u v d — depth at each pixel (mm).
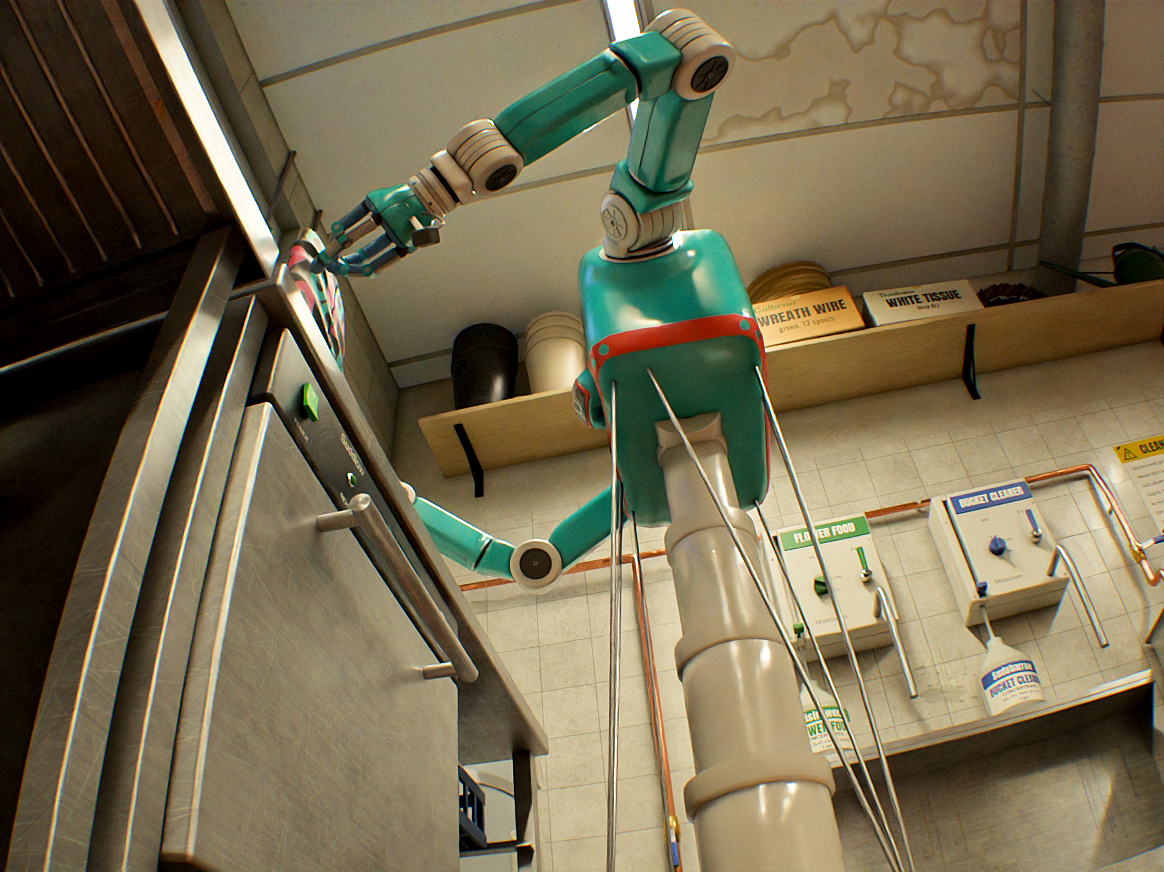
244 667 648
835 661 2333
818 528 2472
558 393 2844
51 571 709
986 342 2788
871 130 2757
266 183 2554
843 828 2016
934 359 2833
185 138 754
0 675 640
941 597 2380
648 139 1149
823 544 2436
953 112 2699
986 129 2749
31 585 703
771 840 876
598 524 1665
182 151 765
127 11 649
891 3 2412
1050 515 2462
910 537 2534
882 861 1934
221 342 808
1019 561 2249
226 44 2256
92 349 881
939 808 1985
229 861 550
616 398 1285
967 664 2228
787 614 2318
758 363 1265
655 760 2260
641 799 2194
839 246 3108
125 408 843
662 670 2434
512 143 977
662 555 2638
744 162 2839
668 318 1252
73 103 703
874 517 2610
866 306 2850
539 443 3000
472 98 2609
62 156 742
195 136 706
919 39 2503
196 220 819
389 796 869
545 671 2509
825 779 943
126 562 558
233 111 2359
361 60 2475
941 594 2387
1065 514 2450
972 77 2600
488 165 956
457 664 1045
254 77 2446
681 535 1203
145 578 624
